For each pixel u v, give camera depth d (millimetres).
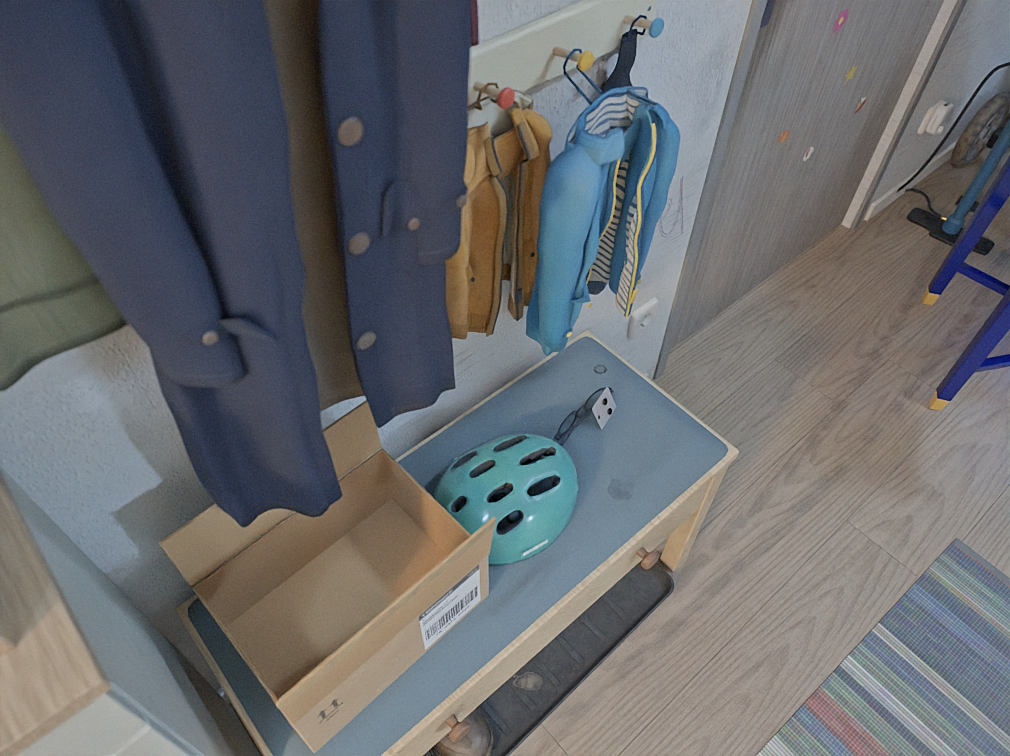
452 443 1228
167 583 1076
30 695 538
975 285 2125
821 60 1526
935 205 2349
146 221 480
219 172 489
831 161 1907
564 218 919
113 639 730
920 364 1940
